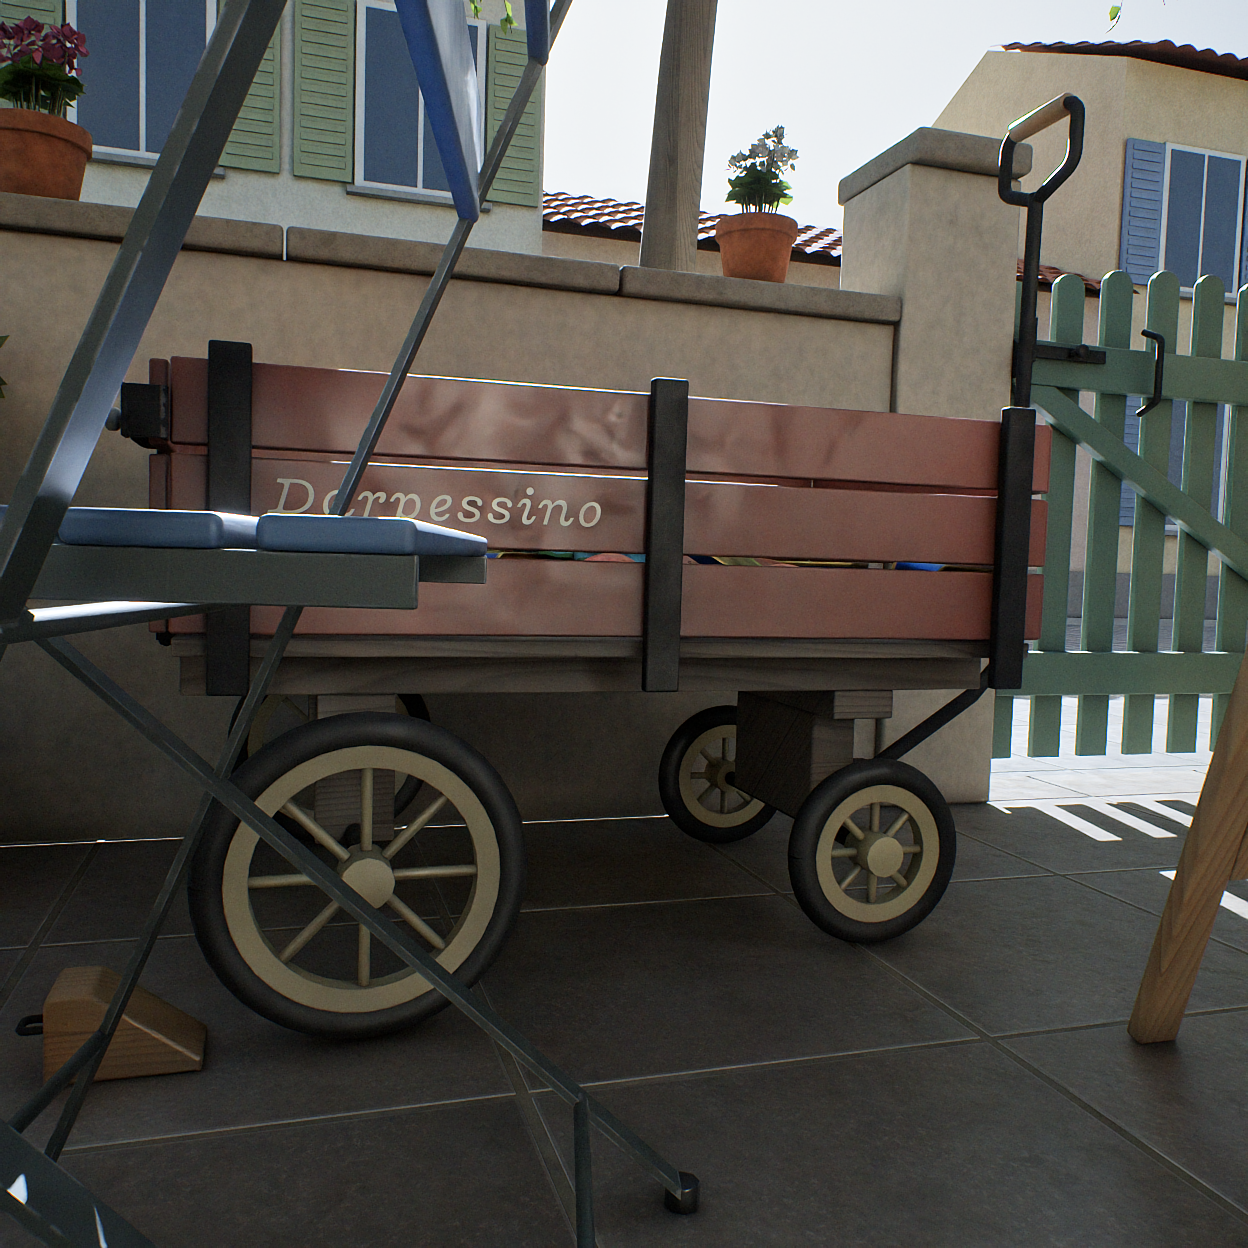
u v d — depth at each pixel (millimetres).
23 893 1365
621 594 1082
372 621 1011
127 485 1594
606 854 1623
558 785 1822
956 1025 1054
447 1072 927
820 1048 995
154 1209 725
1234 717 923
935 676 1318
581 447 1060
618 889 1453
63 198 1603
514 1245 698
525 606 1054
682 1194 735
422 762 976
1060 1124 872
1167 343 2198
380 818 1131
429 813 988
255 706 720
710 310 1846
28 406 1549
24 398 1547
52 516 324
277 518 349
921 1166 804
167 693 1629
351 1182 762
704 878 1515
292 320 1647
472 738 1773
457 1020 1031
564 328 1773
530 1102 884
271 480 976
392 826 1136
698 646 1128
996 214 1977
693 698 1885
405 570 354
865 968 1195
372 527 350
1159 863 1669
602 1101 886
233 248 1596
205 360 954
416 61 480
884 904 1267
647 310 1813
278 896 1381
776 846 1698
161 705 1628
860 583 1162
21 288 1537
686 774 1667
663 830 1777
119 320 311
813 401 1915
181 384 949
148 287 319
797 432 1128
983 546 1205
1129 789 2234
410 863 1545
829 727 1360
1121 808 2051
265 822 711
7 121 1544
